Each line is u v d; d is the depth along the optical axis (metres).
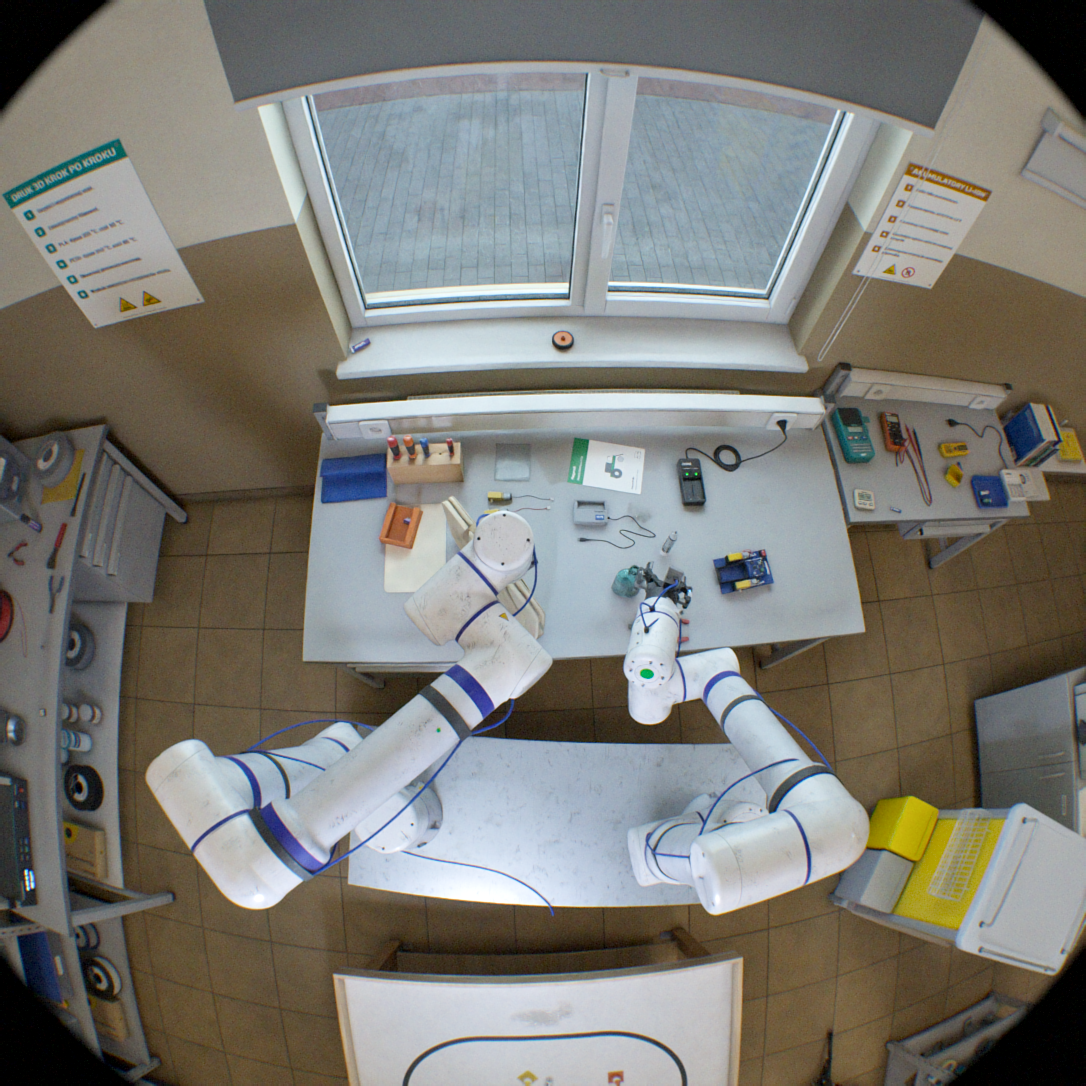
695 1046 1.336
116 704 2.017
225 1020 1.690
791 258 1.533
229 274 1.337
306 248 1.316
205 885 1.933
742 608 1.635
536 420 1.723
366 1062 1.293
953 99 0.824
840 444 1.873
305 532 2.503
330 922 1.923
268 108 0.950
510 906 1.984
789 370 1.787
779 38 0.786
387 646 1.582
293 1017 1.738
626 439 1.816
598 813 1.554
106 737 1.962
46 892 1.182
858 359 1.793
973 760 2.151
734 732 1.099
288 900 1.945
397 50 0.827
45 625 1.512
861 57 0.784
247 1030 1.684
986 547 2.535
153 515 2.215
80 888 1.838
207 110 0.870
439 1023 1.370
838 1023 1.726
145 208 1.059
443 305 1.759
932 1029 1.588
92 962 1.557
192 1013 1.679
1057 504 2.645
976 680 2.290
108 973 1.551
